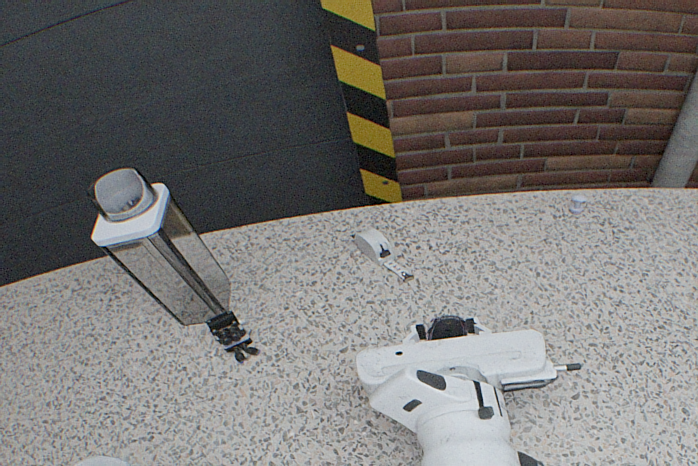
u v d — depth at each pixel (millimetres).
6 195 1086
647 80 905
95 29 672
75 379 815
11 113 820
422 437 558
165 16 697
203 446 778
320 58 928
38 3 545
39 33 625
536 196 903
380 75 836
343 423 784
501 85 909
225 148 1171
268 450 775
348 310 836
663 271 854
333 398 795
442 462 515
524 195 904
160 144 1094
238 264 869
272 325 832
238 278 860
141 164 1147
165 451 776
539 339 621
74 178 1119
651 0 667
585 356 809
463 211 893
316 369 809
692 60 835
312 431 781
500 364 604
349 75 823
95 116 930
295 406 793
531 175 1241
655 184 1226
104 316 848
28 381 817
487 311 832
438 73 858
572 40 784
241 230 892
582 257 862
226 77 926
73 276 878
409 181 1208
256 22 779
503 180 1249
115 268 878
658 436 774
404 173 1175
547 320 827
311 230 886
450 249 868
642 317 828
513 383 603
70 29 647
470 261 860
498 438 536
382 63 811
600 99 969
